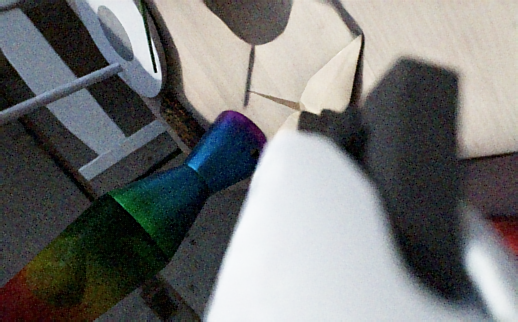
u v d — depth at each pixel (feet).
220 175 0.932
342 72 0.615
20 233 5.438
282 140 0.191
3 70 4.710
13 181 5.530
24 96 4.825
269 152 0.190
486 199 0.783
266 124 0.950
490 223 0.786
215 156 0.928
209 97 1.084
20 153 5.676
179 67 1.095
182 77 1.126
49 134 4.920
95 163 1.629
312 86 0.681
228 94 0.989
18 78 3.727
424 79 0.167
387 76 0.196
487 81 0.474
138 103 5.916
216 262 6.092
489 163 0.719
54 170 5.831
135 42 1.096
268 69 0.789
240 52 0.822
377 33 0.542
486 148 0.539
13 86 4.766
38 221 5.627
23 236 5.454
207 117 1.191
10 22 1.529
